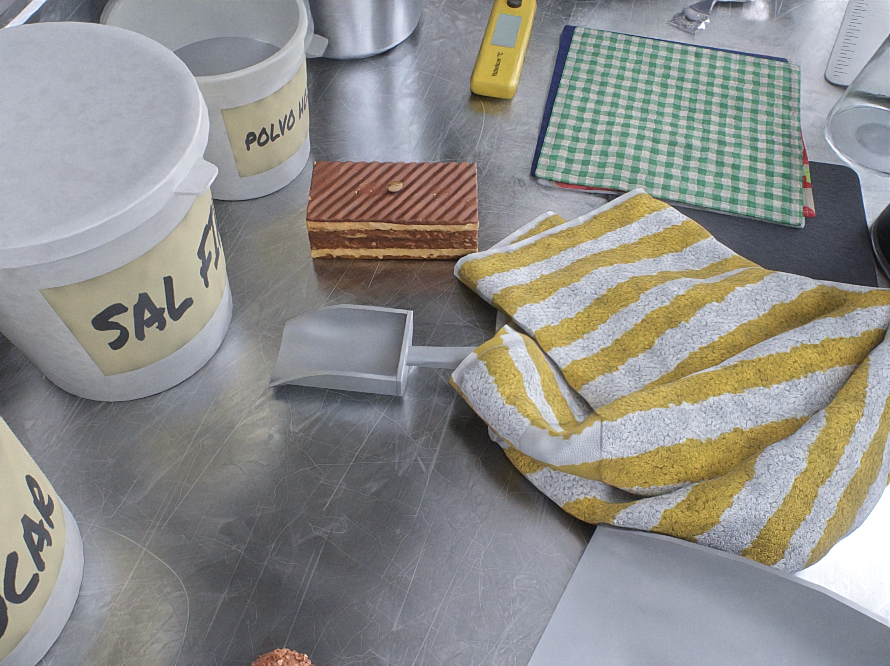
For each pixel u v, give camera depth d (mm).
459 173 463
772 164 513
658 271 435
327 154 518
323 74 566
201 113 328
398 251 462
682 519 338
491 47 564
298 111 467
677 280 420
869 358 361
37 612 313
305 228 480
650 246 457
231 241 472
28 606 304
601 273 430
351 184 455
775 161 515
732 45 600
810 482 336
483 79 545
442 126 538
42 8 442
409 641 343
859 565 368
